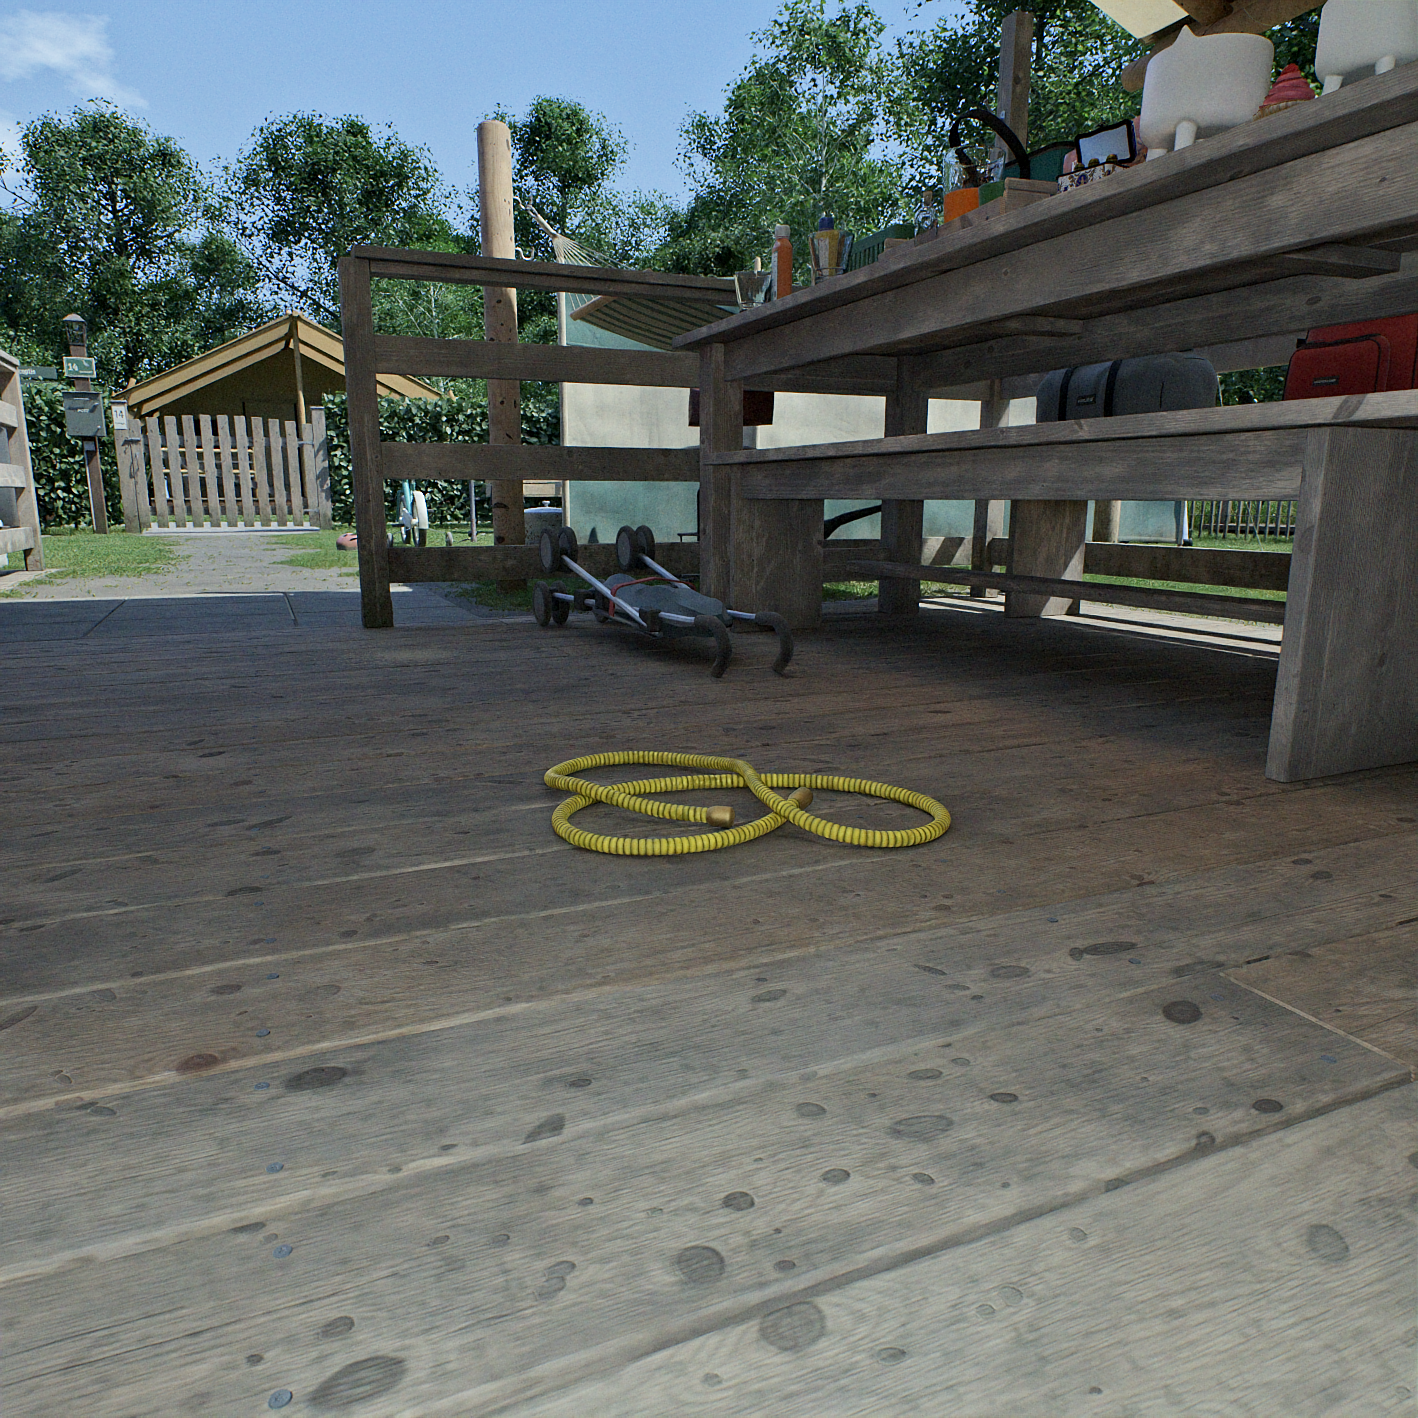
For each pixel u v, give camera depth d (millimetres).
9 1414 385
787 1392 394
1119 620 2857
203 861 968
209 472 9789
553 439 11165
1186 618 2904
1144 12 3509
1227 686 1863
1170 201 1352
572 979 732
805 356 2251
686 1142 547
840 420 4962
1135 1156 535
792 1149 541
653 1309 434
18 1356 411
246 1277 452
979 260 1710
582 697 1759
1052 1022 672
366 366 2567
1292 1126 562
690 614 2065
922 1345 416
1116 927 820
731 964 760
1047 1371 404
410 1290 445
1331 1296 441
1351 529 1188
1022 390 3251
